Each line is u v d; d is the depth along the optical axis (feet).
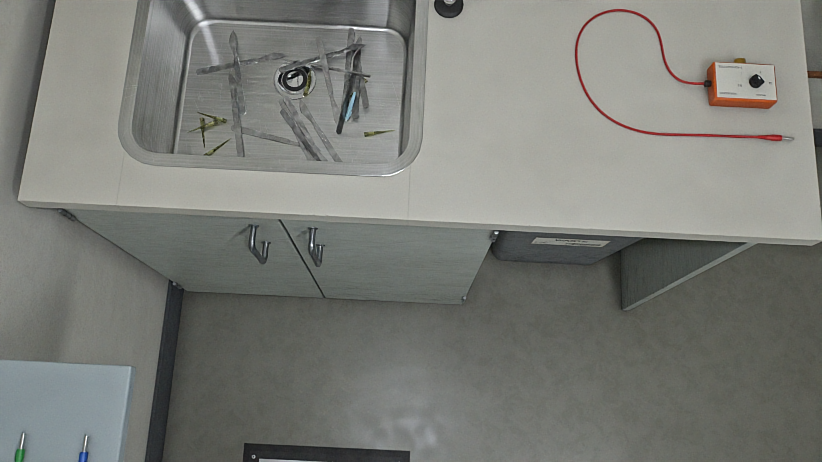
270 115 3.973
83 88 3.461
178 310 6.024
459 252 4.168
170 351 5.870
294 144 3.928
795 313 6.190
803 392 6.025
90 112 3.431
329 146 3.925
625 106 3.492
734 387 6.025
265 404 5.918
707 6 3.637
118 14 3.563
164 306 5.751
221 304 6.115
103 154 3.380
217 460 5.802
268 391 5.944
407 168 3.392
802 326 6.163
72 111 3.431
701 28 3.606
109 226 3.962
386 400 5.944
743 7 3.640
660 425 5.936
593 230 3.358
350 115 3.956
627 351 6.082
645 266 5.608
